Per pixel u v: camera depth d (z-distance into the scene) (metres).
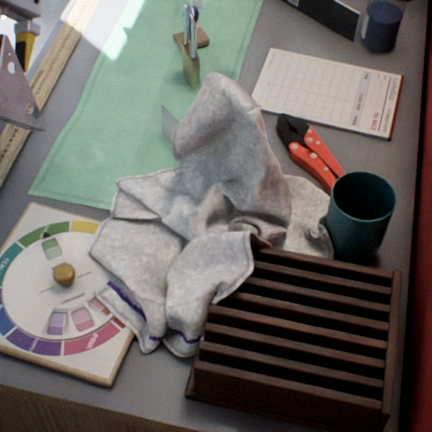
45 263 0.839
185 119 0.828
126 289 0.816
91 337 0.782
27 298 0.808
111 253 0.828
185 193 0.922
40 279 0.824
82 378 0.761
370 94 1.052
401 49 1.130
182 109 1.030
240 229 0.833
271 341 0.717
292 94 1.048
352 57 1.115
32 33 0.731
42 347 0.773
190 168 0.931
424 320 0.754
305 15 1.179
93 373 0.756
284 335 0.740
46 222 0.880
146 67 1.086
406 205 0.929
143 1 1.190
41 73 1.066
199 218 0.837
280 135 0.995
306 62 1.094
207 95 0.801
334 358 0.708
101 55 1.101
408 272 0.863
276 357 0.706
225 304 0.762
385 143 0.999
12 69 1.332
